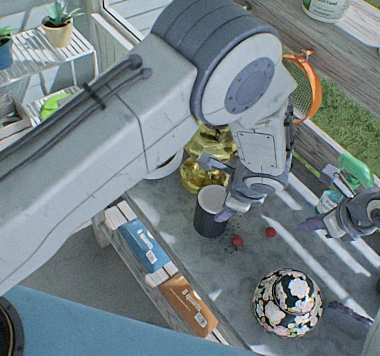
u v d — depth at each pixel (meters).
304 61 0.894
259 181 0.565
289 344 0.799
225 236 0.945
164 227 0.949
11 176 0.272
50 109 2.044
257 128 0.419
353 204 0.598
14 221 0.262
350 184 0.867
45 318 0.412
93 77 2.407
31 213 0.269
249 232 0.956
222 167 0.670
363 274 0.906
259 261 0.911
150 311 1.717
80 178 0.279
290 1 0.755
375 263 0.925
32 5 1.847
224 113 0.317
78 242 1.893
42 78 2.180
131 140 0.287
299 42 0.931
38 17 1.912
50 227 0.293
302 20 0.714
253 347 0.792
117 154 0.288
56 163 0.275
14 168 0.272
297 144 1.104
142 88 0.286
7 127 1.795
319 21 0.718
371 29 0.718
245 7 0.996
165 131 0.306
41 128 0.284
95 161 0.277
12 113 2.065
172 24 0.301
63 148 0.280
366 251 0.944
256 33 0.286
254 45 0.283
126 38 1.875
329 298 0.866
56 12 1.674
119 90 0.285
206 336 1.403
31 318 0.411
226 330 0.885
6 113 1.995
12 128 1.818
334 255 0.932
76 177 0.275
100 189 0.304
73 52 1.721
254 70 0.297
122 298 1.743
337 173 0.627
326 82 2.741
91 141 0.277
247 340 0.800
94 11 1.990
